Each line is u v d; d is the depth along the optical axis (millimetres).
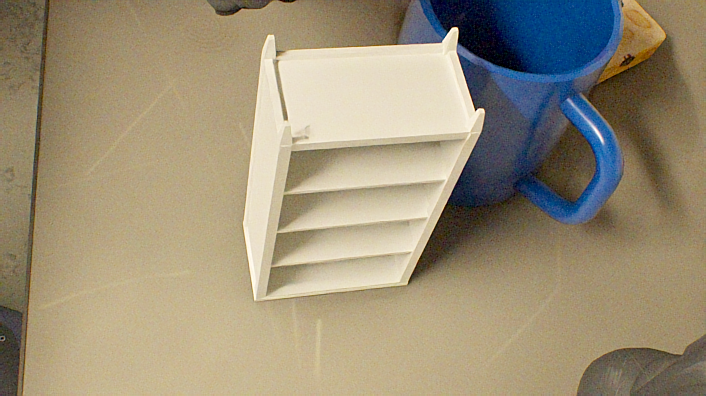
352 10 454
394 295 375
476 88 331
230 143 401
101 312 350
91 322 348
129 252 365
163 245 369
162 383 340
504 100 332
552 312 382
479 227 399
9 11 1544
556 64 397
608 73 448
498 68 320
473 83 329
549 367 369
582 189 419
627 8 464
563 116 351
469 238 395
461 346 367
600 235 407
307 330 360
